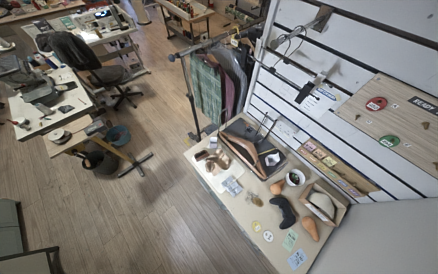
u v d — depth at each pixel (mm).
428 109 413
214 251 1424
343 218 814
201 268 1359
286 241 747
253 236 754
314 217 806
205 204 1634
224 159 933
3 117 2157
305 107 721
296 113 786
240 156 944
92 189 1683
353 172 716
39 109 1186
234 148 946
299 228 778
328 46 514
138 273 1330
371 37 425
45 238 1443
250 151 950
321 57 549
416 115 438
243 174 917
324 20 479
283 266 697
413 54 386
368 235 615
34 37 1885
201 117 2249
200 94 1260
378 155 596
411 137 475
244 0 3148
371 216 678
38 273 1140
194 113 1248
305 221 749
